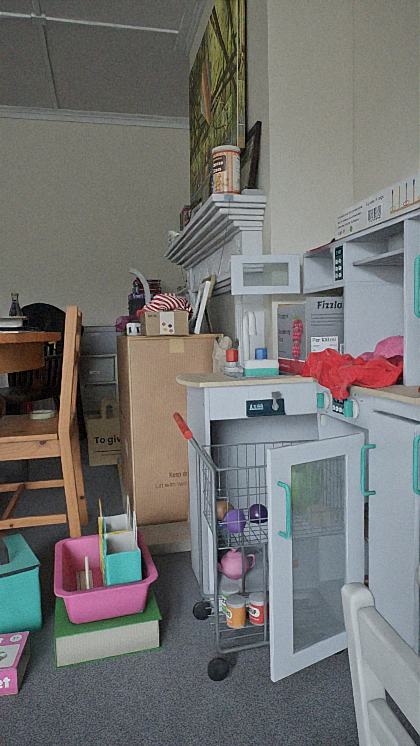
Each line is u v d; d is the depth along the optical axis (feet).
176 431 6.064
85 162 12.393
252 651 3.846
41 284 12.377
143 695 3.410
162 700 3.359
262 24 5.431
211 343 6.090
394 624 3.317
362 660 1.578
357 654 1.579
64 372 5.012
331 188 5.563
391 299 4.508
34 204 12.206
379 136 5.065
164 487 6.076
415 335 3.573
